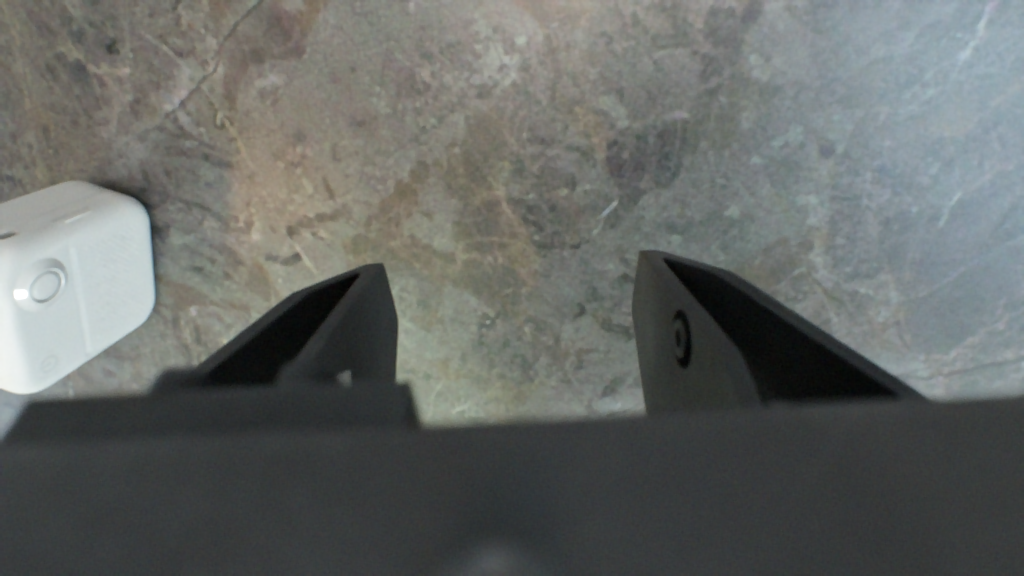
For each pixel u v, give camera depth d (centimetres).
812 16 25.3
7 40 33.5
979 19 24.1
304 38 30.1
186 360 43.4
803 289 31.4
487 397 39.4
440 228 33.9
